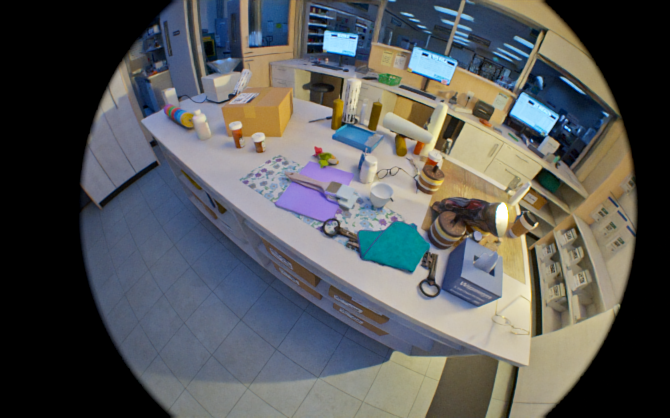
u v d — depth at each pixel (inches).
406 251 18.11
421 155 32.92
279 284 47.15
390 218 21.50
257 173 22.76
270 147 27.05
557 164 55.94
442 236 18.45
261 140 24.31
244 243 48.04
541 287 53.08
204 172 21.35
